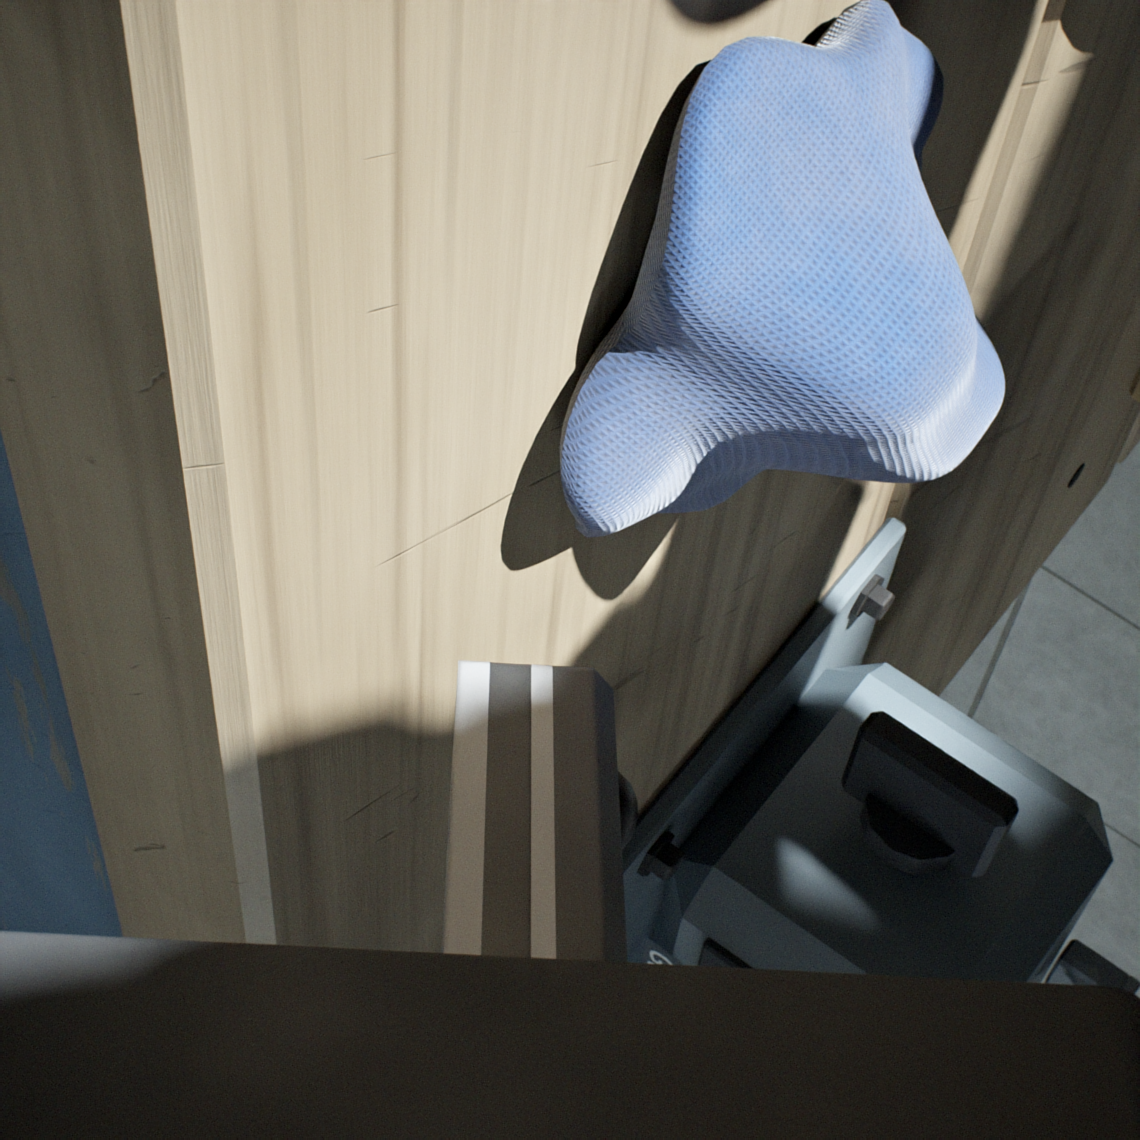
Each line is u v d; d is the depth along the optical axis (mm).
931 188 458
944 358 344
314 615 323
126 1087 187
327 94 245
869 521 588
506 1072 191
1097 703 1443
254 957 199
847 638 621
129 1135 183
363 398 295
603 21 290
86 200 242
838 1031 197
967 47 424
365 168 261
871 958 575
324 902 400
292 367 274
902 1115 190
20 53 229
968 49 425
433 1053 192
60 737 434
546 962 200
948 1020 198
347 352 284
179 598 302
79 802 455
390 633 352
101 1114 185
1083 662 1422
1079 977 634
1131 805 1498
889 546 600
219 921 390
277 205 249
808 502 523
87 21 218
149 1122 184
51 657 406
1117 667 1405
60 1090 186
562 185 309
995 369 370
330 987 197
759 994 199
